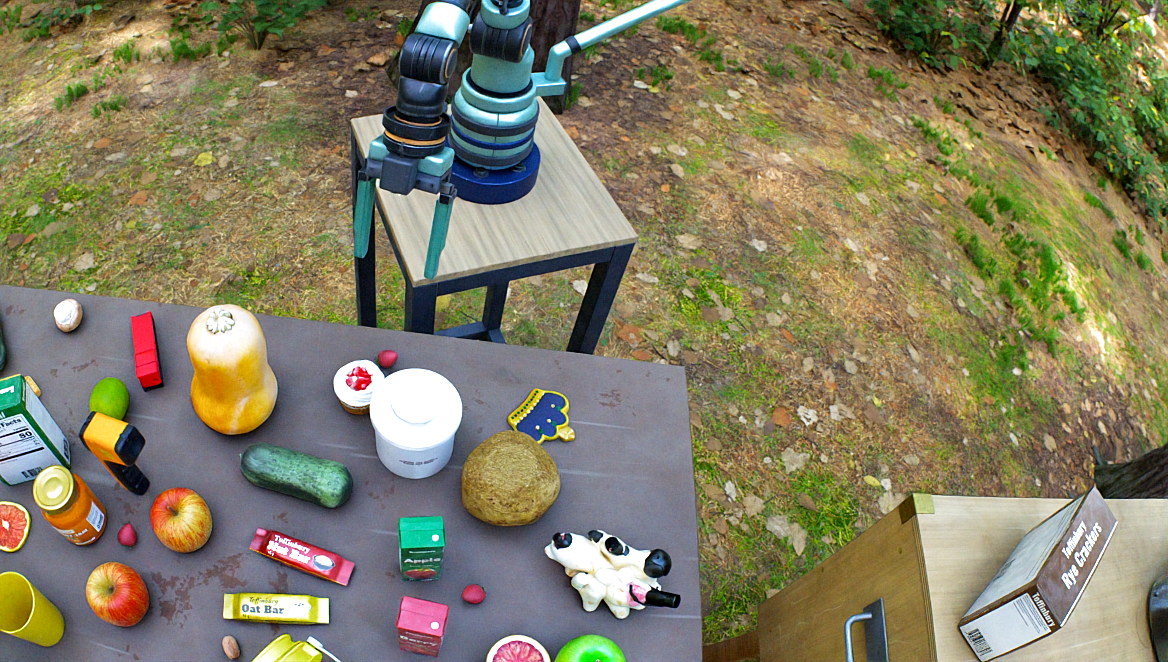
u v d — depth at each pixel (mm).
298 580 773
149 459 823
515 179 1120
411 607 663
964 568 618
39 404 718
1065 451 2190
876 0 4005
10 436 683
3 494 748
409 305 1096
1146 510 699
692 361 2145
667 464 935
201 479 822
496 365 986
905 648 614
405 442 794
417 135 657
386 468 874
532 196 1170
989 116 3719
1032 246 2961
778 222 2604
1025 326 2513
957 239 2805
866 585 719
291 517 817
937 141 3339
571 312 2183
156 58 2739
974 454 2108
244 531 795
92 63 2682
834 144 3045
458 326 1915
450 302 2138
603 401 978
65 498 668
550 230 1129
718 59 3313
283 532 804
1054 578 482
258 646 719
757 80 3260
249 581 761
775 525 1859
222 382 760
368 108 2645
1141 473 1871
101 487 788
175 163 2339
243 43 2859
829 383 2179
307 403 909
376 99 2683
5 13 2955
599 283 1240
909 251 2675
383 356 939
